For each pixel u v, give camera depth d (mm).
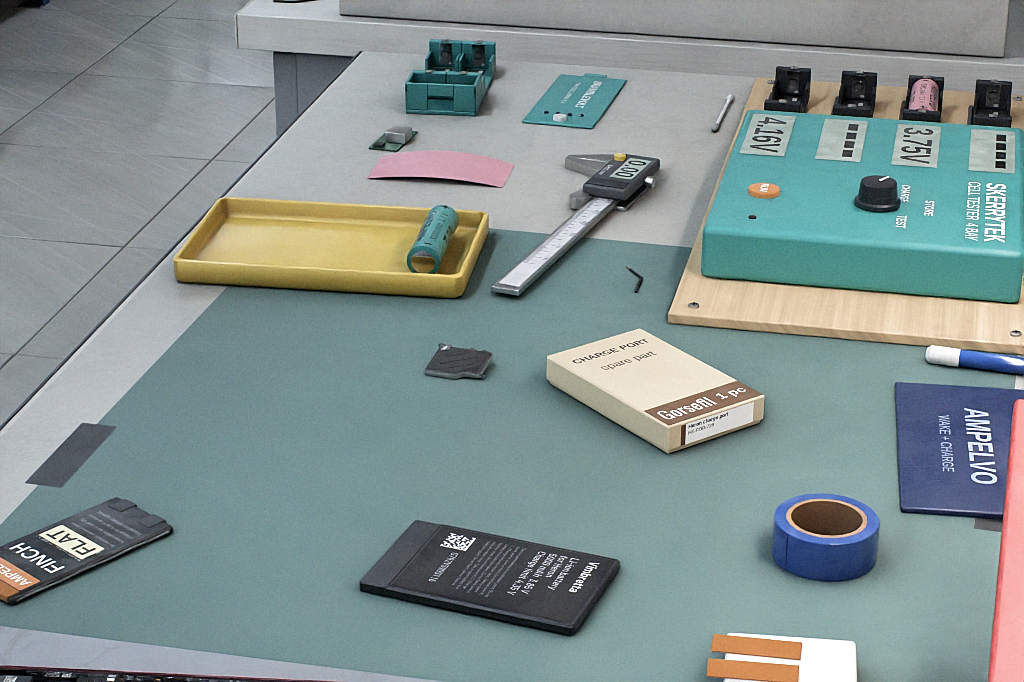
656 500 962
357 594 888
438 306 1157
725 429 1017
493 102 1475
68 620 869
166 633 860
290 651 849
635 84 1513
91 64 4171
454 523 942
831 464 995
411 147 1390
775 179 1235
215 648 850
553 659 844
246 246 1226
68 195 3520
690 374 1046
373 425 1028
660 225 1267
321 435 1018
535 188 1323
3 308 3104
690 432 1004
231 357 1097
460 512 951
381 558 905
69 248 3314
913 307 1145
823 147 1284
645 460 997
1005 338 1109
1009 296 1146
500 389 1065
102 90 4022
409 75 1529
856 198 1197
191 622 868
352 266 1200
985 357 1084
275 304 1159
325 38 1662
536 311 1152
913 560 915
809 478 982
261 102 3964
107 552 911
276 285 1176
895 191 1189
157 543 925
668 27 1615
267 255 1214
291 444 1010
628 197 1288
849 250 1154
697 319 1134
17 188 3548
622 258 1220
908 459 993
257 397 1055
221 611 875
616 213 1285
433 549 912
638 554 919
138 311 1150
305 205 1260
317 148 1387
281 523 942
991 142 1294
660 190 1321
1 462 992
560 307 1157
